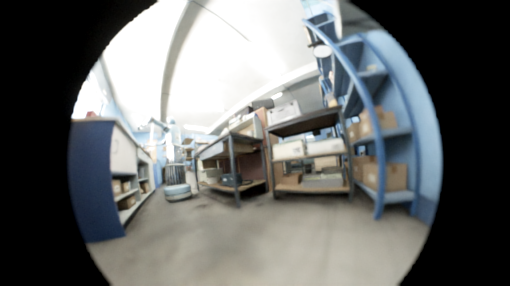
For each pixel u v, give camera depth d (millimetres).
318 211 602
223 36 803
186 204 1032
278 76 1913
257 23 624
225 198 1264
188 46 787
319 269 188
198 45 844
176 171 1171
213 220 677
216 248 374
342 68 449
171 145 1170
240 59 1394
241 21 571
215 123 4309
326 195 842
